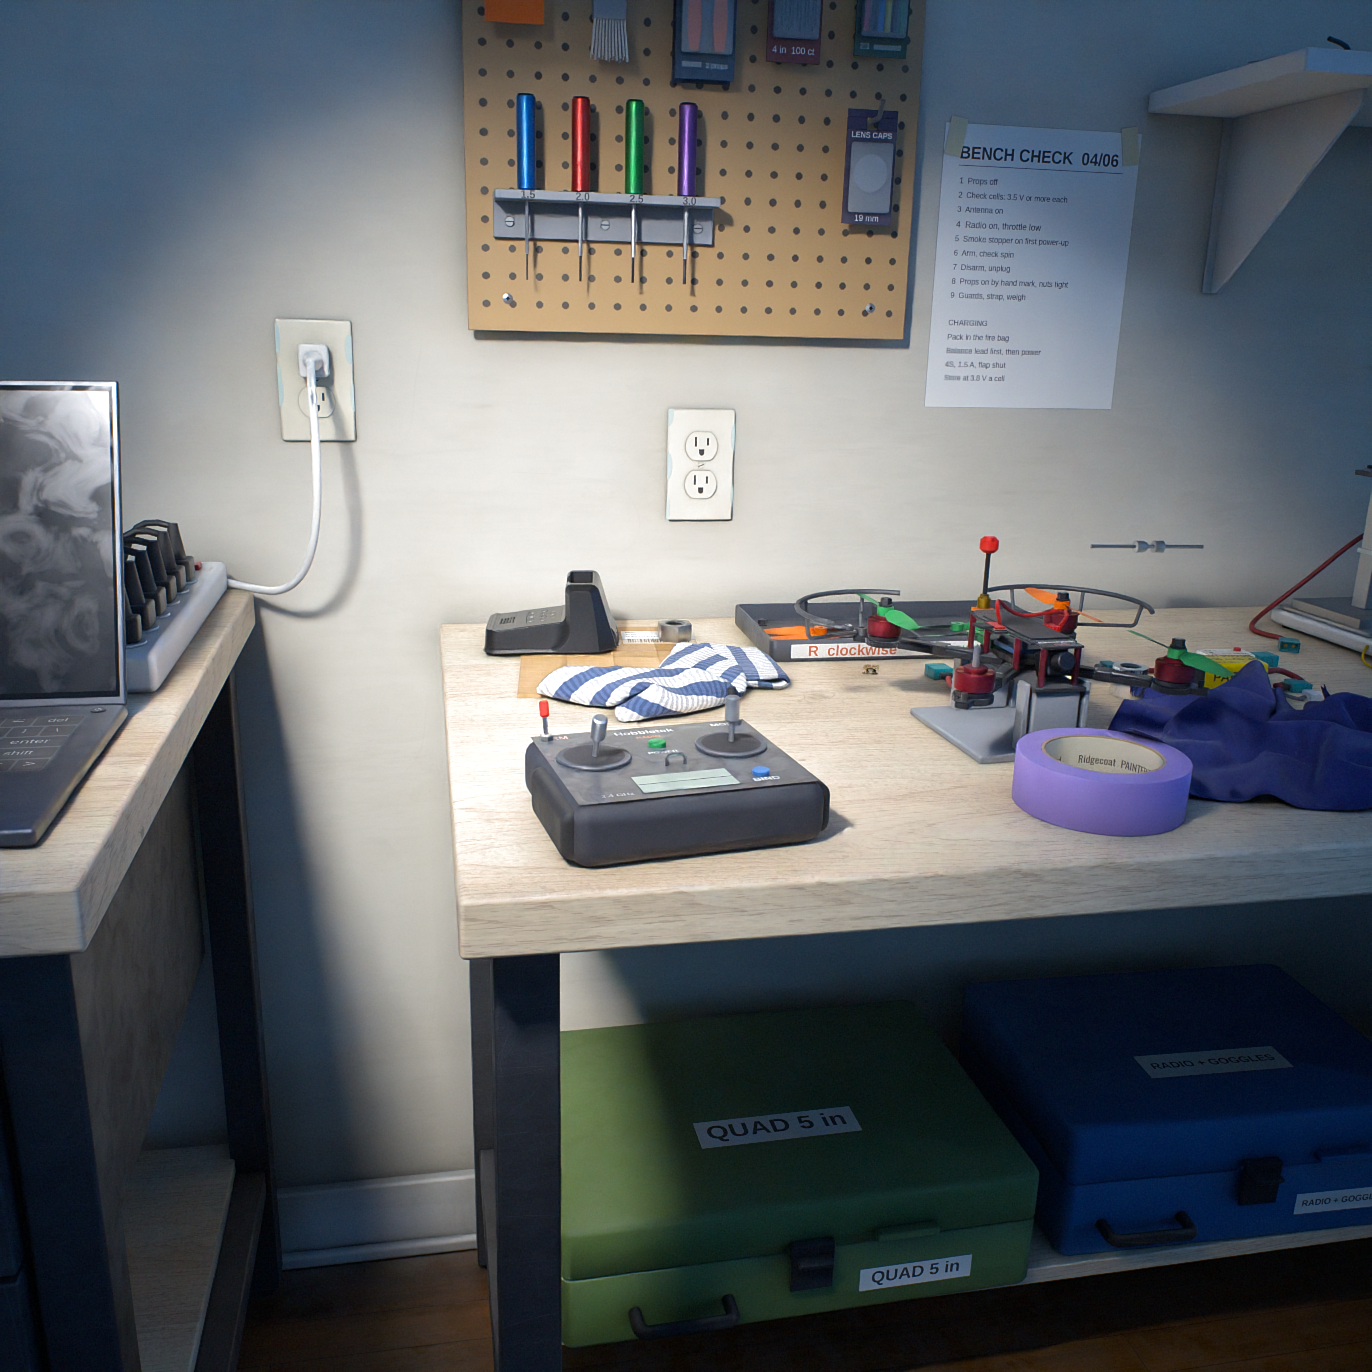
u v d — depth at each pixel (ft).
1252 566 4.844
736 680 3.526
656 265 4.040
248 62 3.724
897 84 4.025
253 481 4.059
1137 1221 4.087
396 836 4.487
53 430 2.751
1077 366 4.481
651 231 3.984
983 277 4.327
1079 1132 3.963
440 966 4.661
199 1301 3.820
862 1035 4.579
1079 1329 4.608
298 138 3.806
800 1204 3.703
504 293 3.975
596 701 3.359
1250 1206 4.146
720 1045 4.495
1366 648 4.065
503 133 3.845
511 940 2.307
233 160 3.789
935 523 4.546
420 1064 4.758
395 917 4.573
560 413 4.184
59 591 2.744
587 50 3.825
